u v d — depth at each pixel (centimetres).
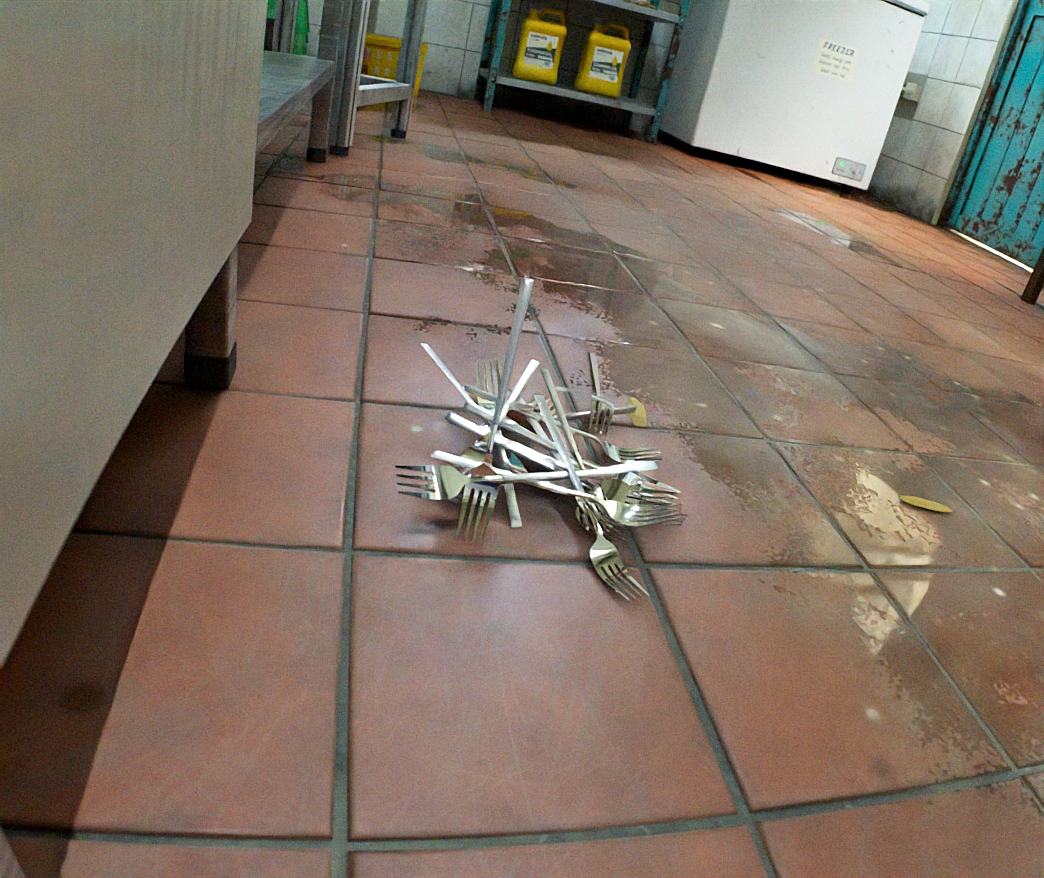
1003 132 266.5
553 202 149.7
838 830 34.8
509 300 92.2
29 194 16.5
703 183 224.4
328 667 37.7
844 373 96.6
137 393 28.4
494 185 153.1
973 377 110.2
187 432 53.2
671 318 100.1
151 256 28.2
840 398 88.1
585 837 32.6
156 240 28.7
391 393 65.2
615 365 81.2
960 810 37.0
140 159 25.0
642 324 95.3
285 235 97.3
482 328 82.6
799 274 142.5
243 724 33.4
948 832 35.6
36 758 28.8
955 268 205.5
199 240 36.6
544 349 81.2
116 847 26.6
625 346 86.9
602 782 35.3
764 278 132.5
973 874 33.4
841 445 76.5
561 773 35.3
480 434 55.9
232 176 43.0
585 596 47.3
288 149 147.3
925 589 55.8
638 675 42.2
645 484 60.8
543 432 59.3
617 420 69.8
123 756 30.2
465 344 77.7
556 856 31.2
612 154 237.9
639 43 312.0
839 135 289.5
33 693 31.5
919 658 48.1
